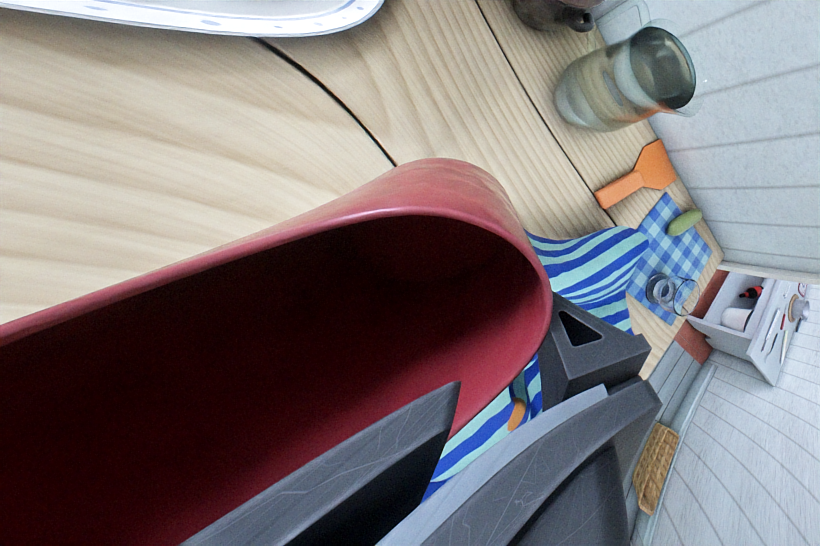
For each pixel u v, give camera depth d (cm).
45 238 13.7
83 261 14.0
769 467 100.7
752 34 31.6
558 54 36.8
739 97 37.1
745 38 32.3
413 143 22.3
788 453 102.0
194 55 15.8
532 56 33.7
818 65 29.6
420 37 23.6
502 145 29.4
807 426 106.9
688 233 51.1
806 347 142.0
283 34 16.7
